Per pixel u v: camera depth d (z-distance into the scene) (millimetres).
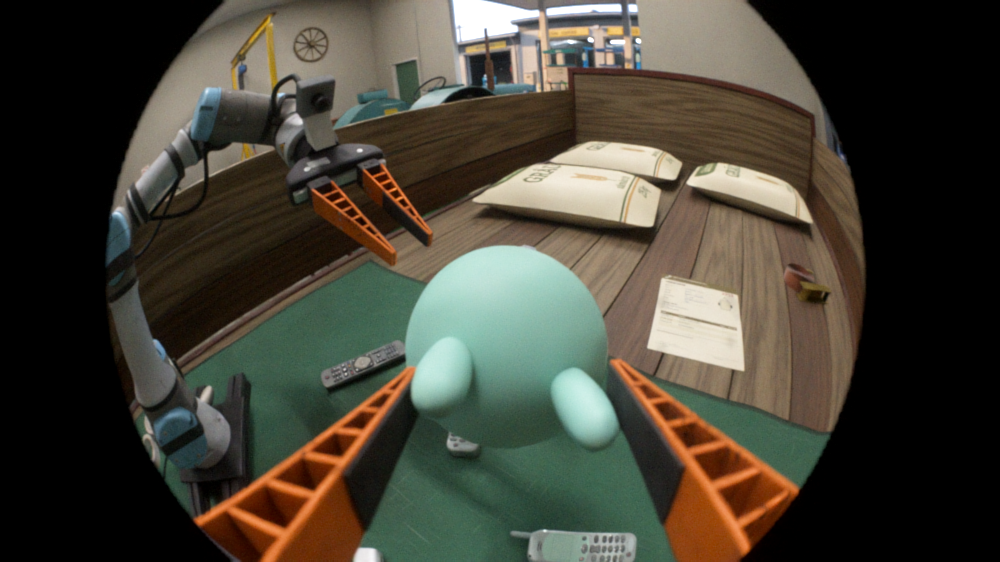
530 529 355
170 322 597
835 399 348
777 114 1138
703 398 483
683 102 1491
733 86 1242
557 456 446
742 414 433
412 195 1168
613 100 1746
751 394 462
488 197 1169
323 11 5425
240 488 355
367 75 7059
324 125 288
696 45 3240
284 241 840
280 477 55
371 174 305
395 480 429
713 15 2750
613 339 641
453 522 372
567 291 146
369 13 6333
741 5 2188
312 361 654
